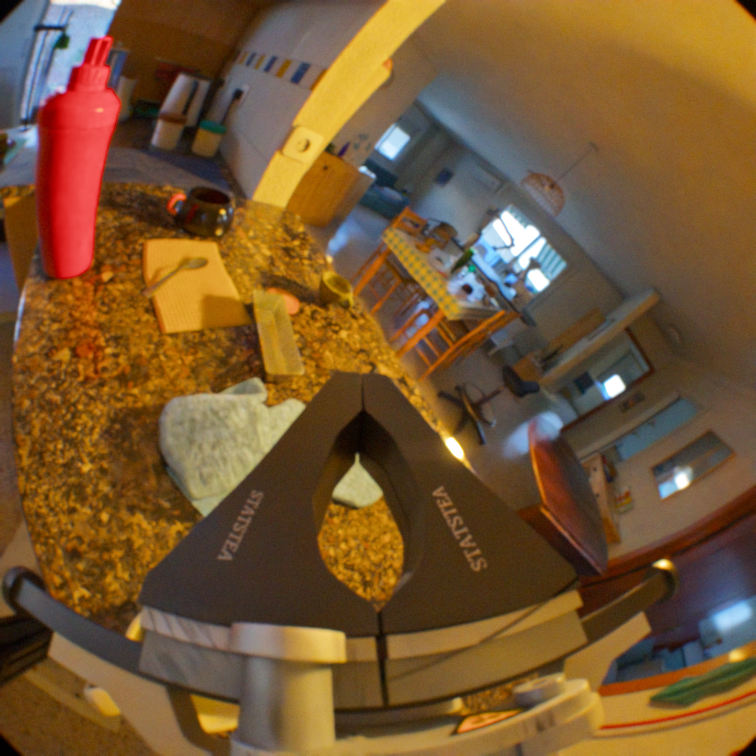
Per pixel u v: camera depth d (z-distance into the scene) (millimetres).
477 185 5212
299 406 314
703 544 779
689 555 833
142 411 209
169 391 239
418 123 4361
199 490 188
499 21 722
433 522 52
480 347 4020
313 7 324
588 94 868
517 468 2609
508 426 3040
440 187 5745
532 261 3482
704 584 711
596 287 4267
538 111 1538
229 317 341
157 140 455
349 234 3469
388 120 2412
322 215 2850
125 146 386
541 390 5234
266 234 517
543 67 930
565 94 1046
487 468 2248
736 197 441
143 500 170
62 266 175
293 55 404
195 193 371
